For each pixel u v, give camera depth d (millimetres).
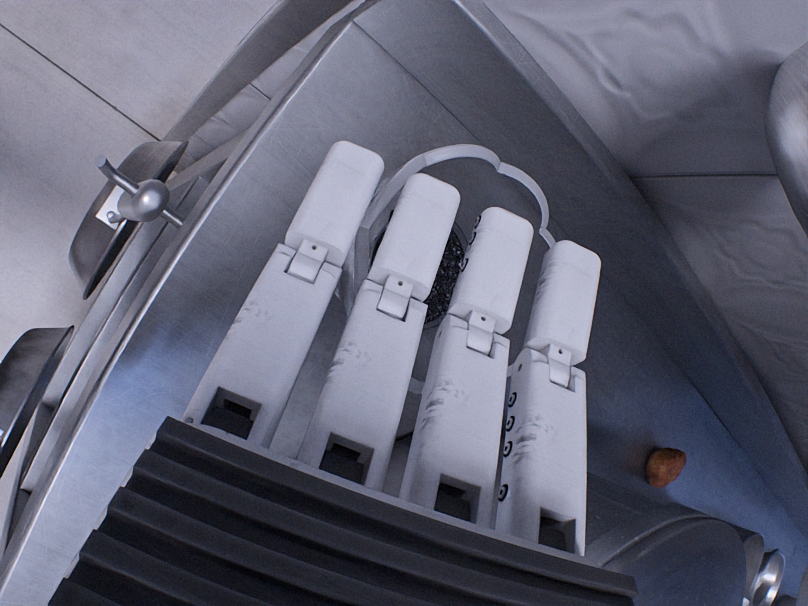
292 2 335
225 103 574
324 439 91
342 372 101
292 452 300
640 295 401
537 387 117
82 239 455
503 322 126
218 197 263
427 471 95
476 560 71
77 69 887
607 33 231
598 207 326
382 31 278
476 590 65
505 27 245
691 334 407
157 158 472
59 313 940
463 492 99
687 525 208
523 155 321
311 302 109
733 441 577
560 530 101
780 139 147
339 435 93
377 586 60
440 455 97
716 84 217
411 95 308
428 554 69
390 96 301
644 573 190
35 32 829
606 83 263
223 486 63
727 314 401
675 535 201
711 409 533
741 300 370
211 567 55
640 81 247
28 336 510
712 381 465
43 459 526
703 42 200
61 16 848
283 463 76
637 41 224
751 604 628
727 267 345
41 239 905
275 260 113
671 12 197
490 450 102
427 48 273
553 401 115
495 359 117
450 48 263
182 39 981
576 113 274
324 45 281
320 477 77
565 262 134
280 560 58
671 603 201
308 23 351
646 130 278
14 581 226
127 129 959
